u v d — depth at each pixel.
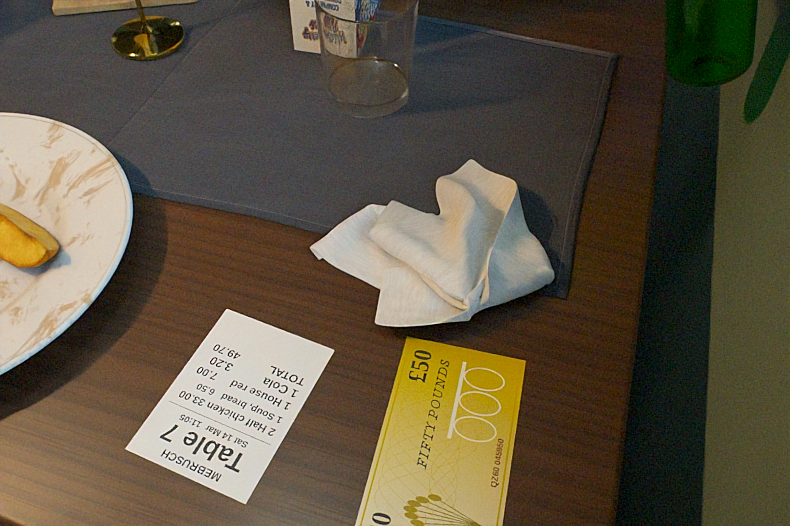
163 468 0.400
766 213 0.462
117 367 0.442
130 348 0.451
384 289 0.478
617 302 0.477
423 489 0.394
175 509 0.386
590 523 0.383
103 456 0.405
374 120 0.594
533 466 0.403
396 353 0.450
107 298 0.475
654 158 0.569
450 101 0.611
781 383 0.367
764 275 0.435
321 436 0.414
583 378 0.440
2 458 0.403
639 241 0.512
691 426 0.507
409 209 0.508
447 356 0.449
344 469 0.401
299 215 0.523
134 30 0.657
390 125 0.590
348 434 0.415
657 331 0.709
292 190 0.540
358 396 0.431
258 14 0.693
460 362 0.446
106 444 0.409
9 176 0.533
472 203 0.494
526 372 0.442
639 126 0.594
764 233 0.456
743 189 0.530
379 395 0.431
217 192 0.537
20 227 0.473
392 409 0.425
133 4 0.693
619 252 0.506
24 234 0.466
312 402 0.428
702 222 0.635
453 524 0.382
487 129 0.588
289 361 0.445
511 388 0.435
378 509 0.386
